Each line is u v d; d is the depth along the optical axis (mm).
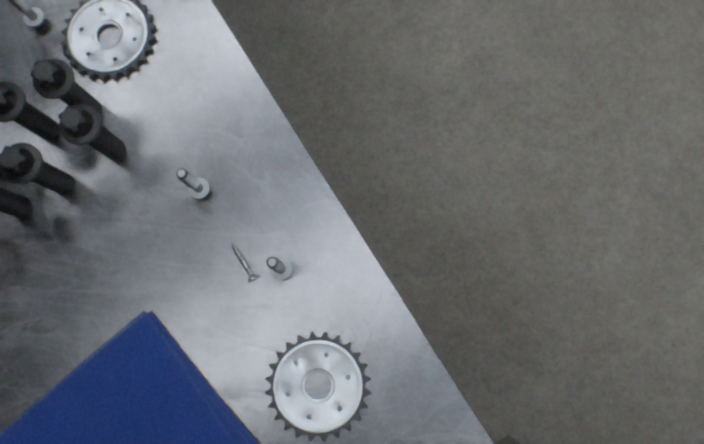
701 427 1269
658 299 1314
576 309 1315
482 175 1368
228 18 1444
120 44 466
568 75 1401
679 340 1299
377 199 1364
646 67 1400
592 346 1301
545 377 1293
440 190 1364
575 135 1377
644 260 1328
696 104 1382
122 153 453
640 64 1401
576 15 1424
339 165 1379
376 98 1403
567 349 1301
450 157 1376
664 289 1317
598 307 1314
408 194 1365
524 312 1316
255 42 1433
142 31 467
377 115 1396
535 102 1392
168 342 428
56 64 402
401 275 1335
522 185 1362
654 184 1355
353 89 1408
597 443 1269
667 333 1302
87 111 399
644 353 1296
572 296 1319
